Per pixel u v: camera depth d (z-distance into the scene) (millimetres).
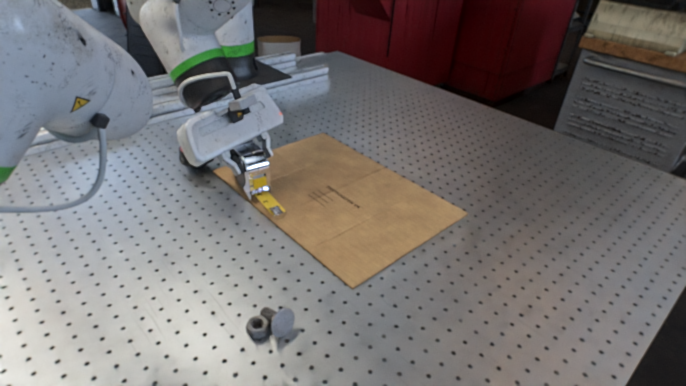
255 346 547
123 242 697
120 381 499
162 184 841
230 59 1172
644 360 1609
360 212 790
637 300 645
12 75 291
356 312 603
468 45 3509
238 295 616
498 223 788
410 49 3117
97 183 442
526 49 3470
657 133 1730
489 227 777
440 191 868
